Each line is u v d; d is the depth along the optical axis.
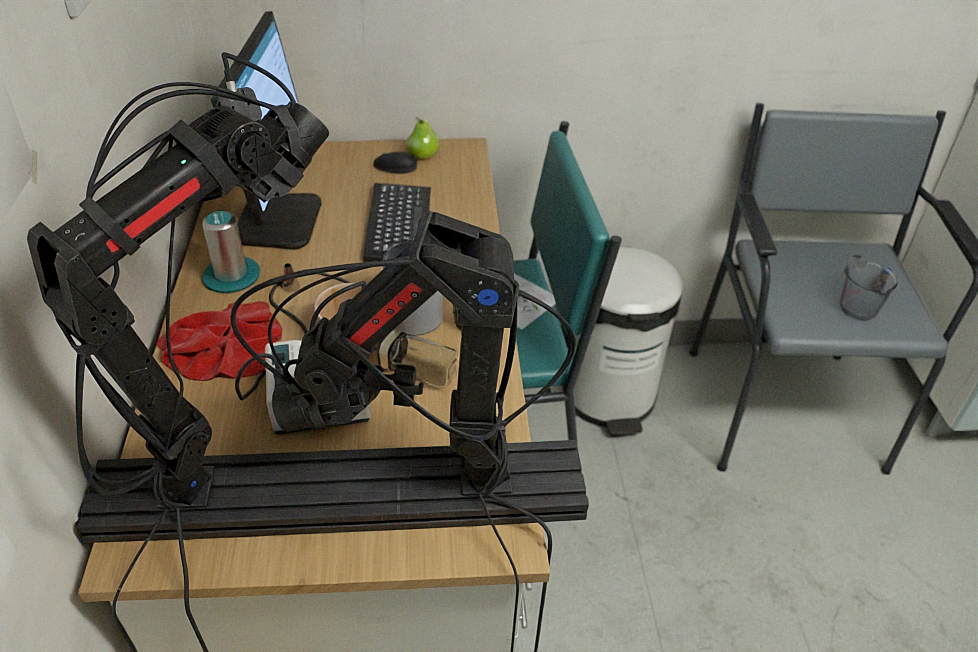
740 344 2.559
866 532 2.046
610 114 2.010
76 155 1.176
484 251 0.924
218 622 1.194
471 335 0.972
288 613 1.189
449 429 0.933
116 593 1.068
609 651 1.808
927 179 2.198
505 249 0.939
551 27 1.852
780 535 2.038
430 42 1.858
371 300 0.912
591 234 1.564
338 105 1.946
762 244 1.827
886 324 1.914
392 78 1.910
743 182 2.046
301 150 0.994
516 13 1.825
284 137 0.978
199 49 1.830
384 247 1.635
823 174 2.011
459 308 0.921
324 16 1.801
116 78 1.340
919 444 2.264
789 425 2.311
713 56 1.923
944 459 2.225
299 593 1.116
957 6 1.872
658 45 1.897
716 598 1.907
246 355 1.425
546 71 1.923
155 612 1.166
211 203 1.778
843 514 2.087
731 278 2.122
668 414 2.336
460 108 1.973
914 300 1.982
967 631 1.846
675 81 1.961
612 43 1.887
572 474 1.197
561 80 1.941
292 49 1.846
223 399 1.351
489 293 0.907
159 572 1.110
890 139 1.955
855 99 2.021
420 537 1.161
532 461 1.214
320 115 1.961
